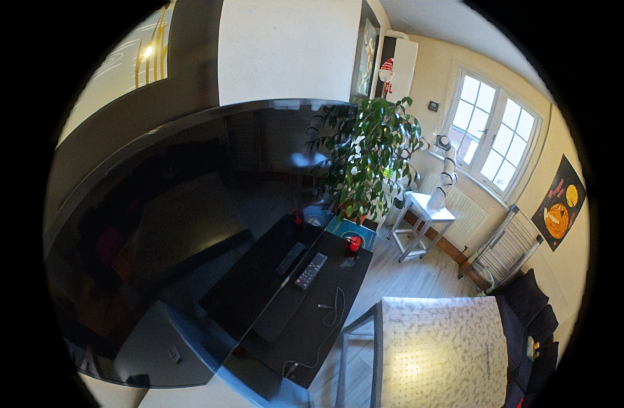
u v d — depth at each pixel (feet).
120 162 0.185
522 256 2.579
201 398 0.793
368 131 1.904
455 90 2.729
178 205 0.439
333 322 1.696
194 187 0.473
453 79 2.451
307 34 0.928
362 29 1.424
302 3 0.482
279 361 1.360
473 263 4.845
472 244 4.820
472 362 1.145
